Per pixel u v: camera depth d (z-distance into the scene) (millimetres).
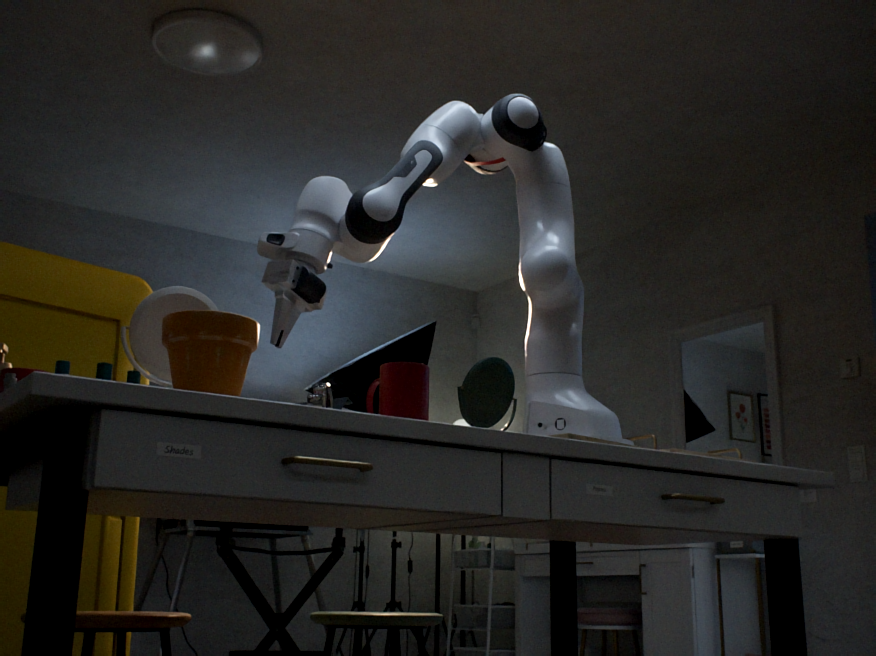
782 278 4969
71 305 2590
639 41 3886
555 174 2106
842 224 4742
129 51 4014
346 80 4206
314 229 1901
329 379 5542
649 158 4900
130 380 1639
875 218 4698
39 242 5451
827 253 4783
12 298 2489
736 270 5208
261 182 5248
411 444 1622
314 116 4523
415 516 1725
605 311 5954
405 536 6343
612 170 5040
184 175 5178
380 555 6219
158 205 5580
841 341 4652
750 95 4286
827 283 4758
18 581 2419
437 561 5969
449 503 1640
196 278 5907
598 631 5612
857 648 4368
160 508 1637
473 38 3880
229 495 1439
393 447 1602
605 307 5959
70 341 2591
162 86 4283
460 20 3762
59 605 1328
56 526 1344
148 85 4276
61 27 3857
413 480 1611
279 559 5852
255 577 5751
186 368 1507
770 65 4049
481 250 6213
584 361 6036
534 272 1979
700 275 5399
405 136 4703
